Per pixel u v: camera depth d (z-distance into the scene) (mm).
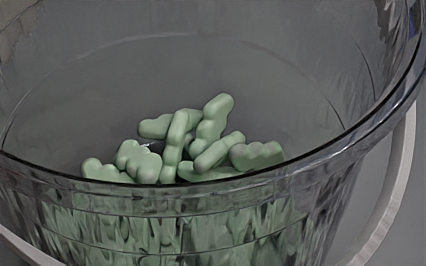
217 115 737
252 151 721
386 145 799
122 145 758
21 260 719
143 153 741
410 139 599
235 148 712
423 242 730
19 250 480
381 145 799
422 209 752
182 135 731
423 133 809
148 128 757
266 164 740
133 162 733
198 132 735
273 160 740
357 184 770
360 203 756
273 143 734
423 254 722
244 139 741
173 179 739
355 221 744
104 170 746
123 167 744
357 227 740
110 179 743
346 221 744
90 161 751
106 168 746
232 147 714
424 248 726
